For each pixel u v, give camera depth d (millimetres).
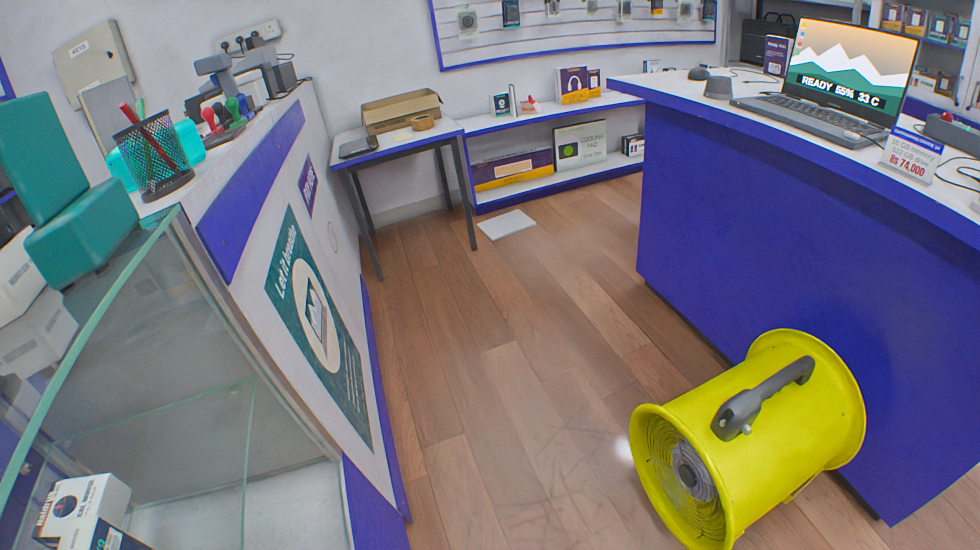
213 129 669
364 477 700
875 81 591
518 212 2128
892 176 458
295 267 733
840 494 755
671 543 780
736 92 905
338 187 1749
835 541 667
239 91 797
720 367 1171
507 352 1352
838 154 537
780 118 672
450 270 1786
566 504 905
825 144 572
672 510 776
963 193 400
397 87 1835
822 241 703
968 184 423
